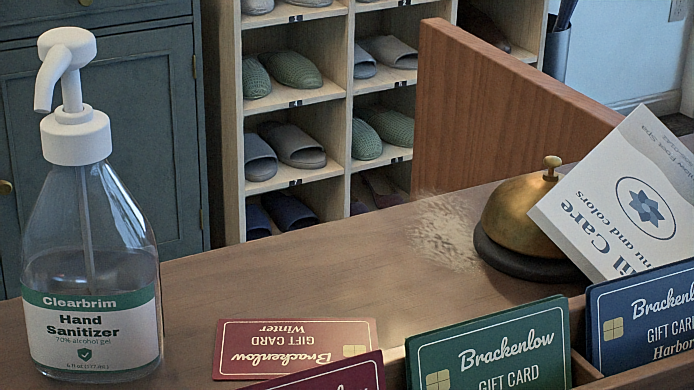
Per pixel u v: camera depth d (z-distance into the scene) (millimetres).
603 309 512
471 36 1096
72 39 460
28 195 2362
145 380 534
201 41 2408
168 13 2341
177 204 2554
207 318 584
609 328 516
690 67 3704
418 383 472
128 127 2411
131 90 2376
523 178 644
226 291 608
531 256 627
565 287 620
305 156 2748
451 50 1099
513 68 1018
